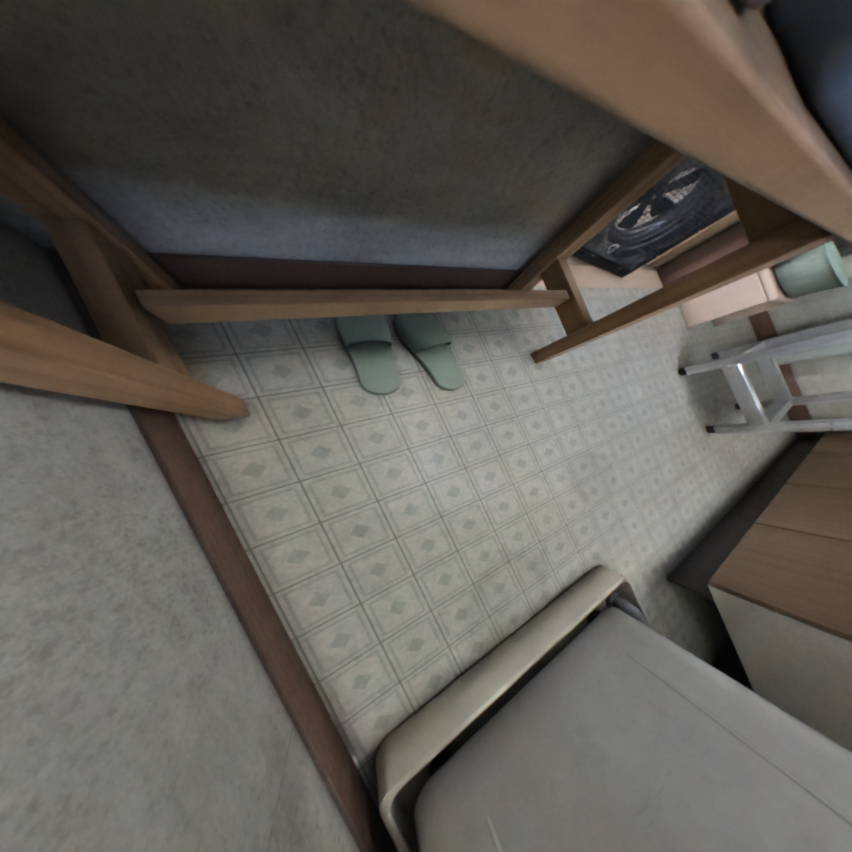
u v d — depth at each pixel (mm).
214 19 144
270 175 230
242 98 178
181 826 143
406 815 318
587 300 697
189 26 144
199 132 189
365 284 420
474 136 241
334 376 388
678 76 58
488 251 425
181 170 209
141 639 167
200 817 153
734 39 56
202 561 247
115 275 198
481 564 441
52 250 242
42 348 110
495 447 492
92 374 132
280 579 322
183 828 143
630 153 306
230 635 238
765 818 228
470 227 359
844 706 444
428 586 398
